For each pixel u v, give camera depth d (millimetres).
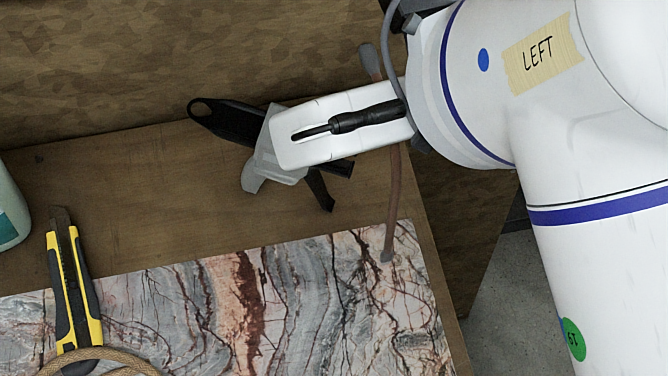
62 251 931
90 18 863
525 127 398
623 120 350
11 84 921
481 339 1845
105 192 981
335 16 938
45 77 923
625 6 328
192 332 906
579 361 412
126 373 876
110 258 945
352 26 958
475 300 1885
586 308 396
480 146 457
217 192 982
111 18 869
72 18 857
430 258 947
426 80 475
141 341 902
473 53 423
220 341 902
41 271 937
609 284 384
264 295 926
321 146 521
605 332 391
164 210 972
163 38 910
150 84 970
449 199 1367
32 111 966
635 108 339
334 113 518
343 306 921
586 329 399
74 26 868
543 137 390
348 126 502
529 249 1940
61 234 940
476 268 1634
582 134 376
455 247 1530
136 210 971
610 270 382
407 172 996
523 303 1882
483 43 414
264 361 893
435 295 928
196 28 908
